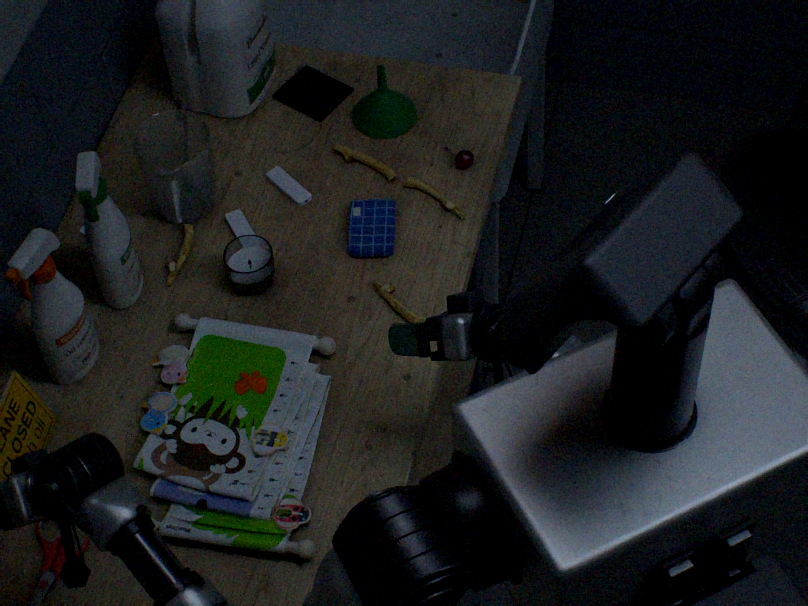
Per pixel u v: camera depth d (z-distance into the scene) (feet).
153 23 8.297
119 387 6.904
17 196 7.015
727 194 3.712
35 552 6.410
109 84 7.851
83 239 7.445
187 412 6.764
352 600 4.251
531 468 4.113
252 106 7.866
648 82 11.833
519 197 11.344
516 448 4.154
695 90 11.770
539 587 4.116
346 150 7.635
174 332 7.075
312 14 9.745
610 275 3.527
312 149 7.723
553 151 11.604
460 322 5.909
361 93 7.945
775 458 4.088
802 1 10.790
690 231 3.642
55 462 5.217
